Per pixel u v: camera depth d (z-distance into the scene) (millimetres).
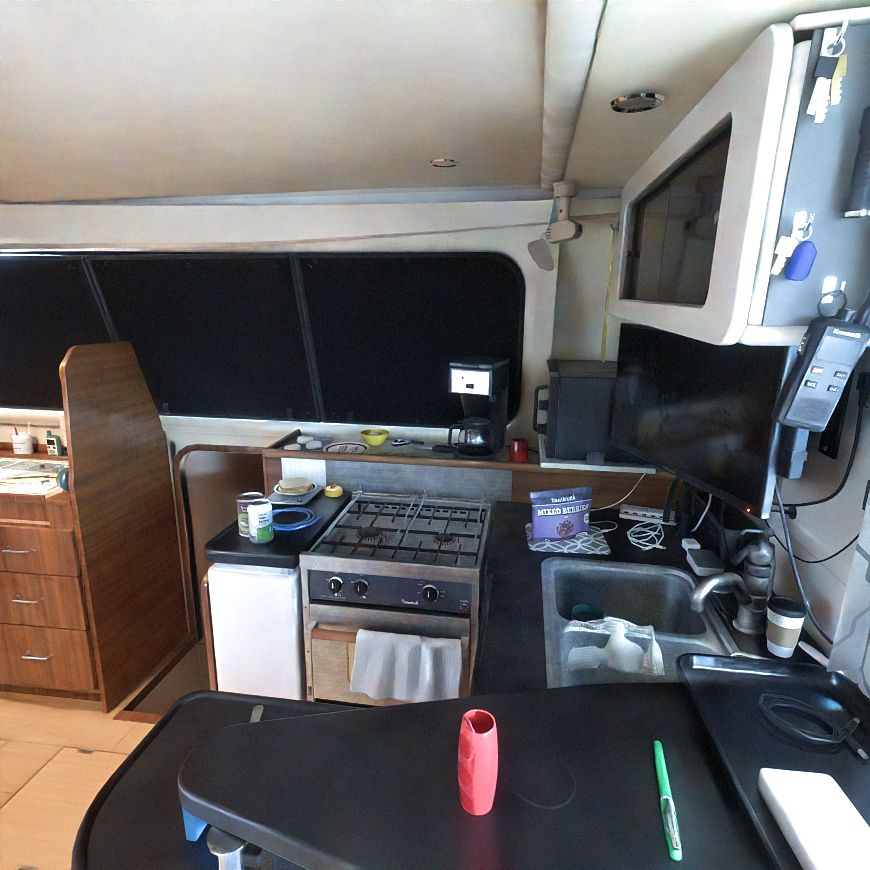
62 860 1686
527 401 2108
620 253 1644
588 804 611
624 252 1634
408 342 2097
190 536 2634
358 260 1968
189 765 658
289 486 1909
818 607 1179
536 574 1436
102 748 2069
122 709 2253
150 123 1189
